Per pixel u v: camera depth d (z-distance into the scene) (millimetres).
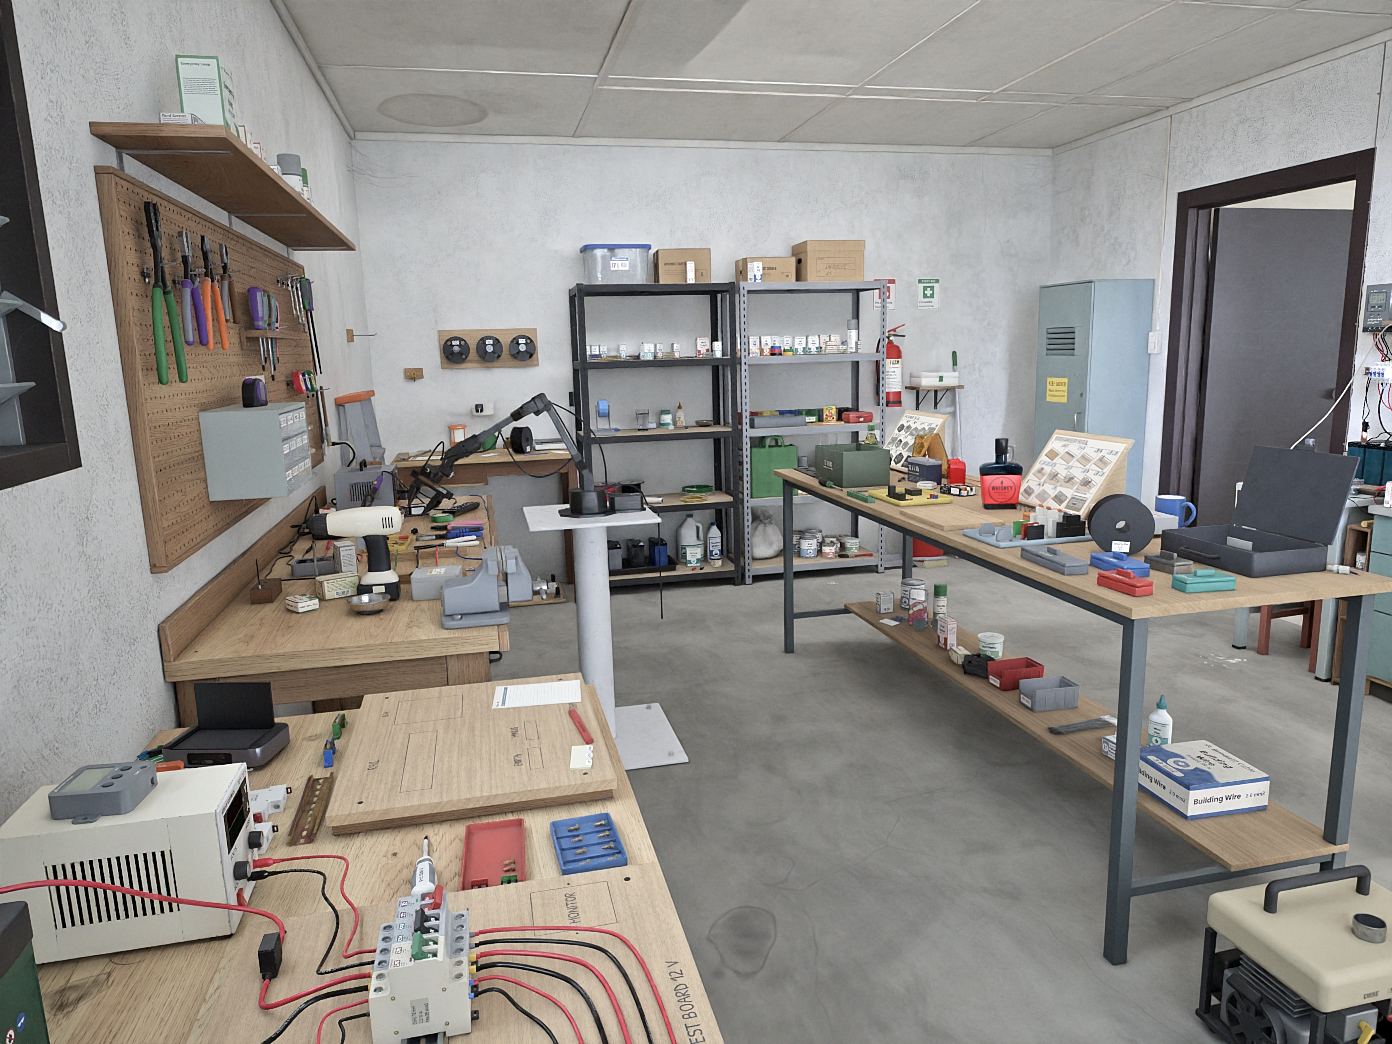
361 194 5111
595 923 965
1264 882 2411
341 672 1742
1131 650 1971
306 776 1403
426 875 1073
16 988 717
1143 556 2356
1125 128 5318
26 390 1290
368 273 5189
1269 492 2340
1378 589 2053
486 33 3555
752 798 2934
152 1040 865
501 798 1258
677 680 3996
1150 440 5327
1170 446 5185
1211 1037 1884
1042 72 4279
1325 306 5222
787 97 4589
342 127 4741
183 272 1848
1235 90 4550
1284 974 1690
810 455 5987
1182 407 5140
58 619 1262
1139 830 2681
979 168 5913
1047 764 3112
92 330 1443
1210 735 3303
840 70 4161
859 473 3606
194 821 982
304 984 883
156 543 1610
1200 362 5116
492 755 1376
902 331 5985
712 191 5550
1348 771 2169
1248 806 2364
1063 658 4138
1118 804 2048
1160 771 2421
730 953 2186
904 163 5793
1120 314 5188
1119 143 5407
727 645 4446
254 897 1091
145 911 1011
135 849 973
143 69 1767
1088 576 2174
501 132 5153
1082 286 5197
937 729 3417
